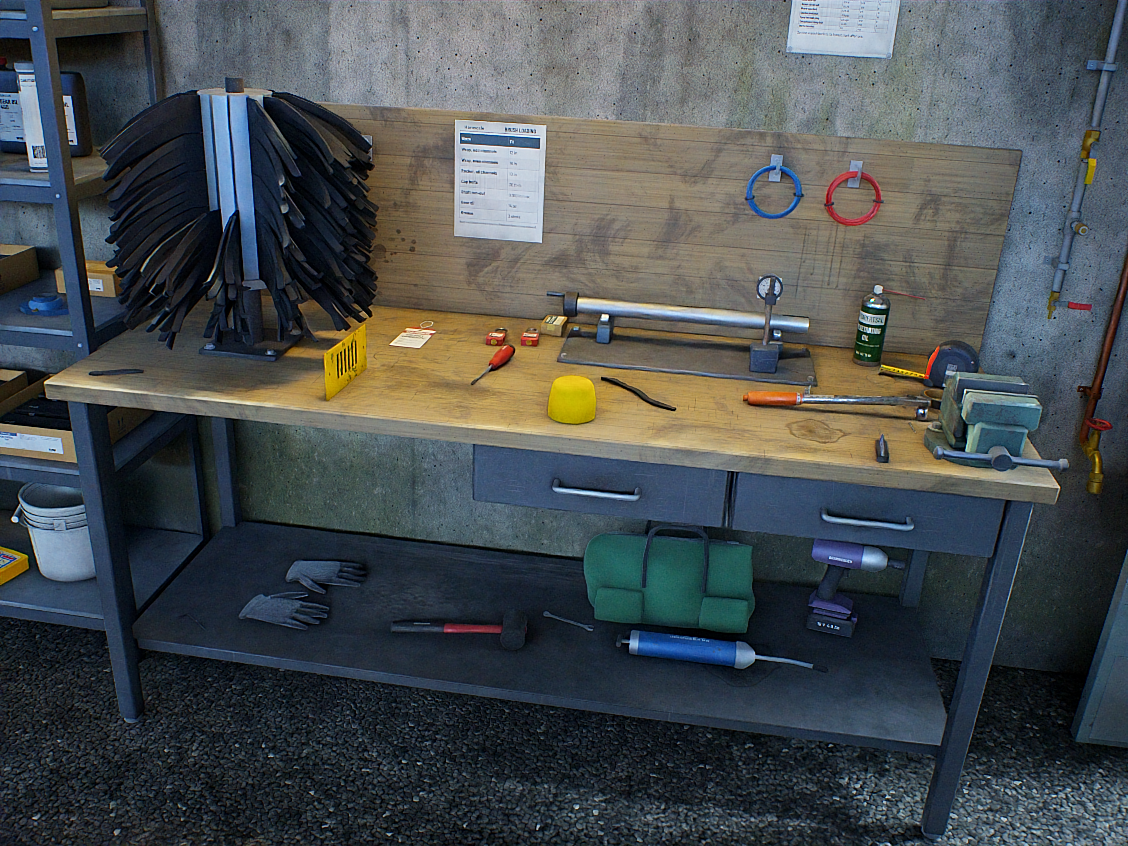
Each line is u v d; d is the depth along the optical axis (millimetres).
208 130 2069
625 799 2305
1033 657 2792
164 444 2705
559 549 2881
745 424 2029
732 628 2503
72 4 2214
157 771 2313
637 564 2527
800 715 2263
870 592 2787
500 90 2407
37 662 2648
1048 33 2182
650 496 1988
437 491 2866
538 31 2341
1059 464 1738
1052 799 2353
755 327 2368
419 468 2846
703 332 2528
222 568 2706
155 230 2090
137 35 2482
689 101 2352
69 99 2369
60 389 2072
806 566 2785
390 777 2335
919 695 2343
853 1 2213
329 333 2418
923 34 2221
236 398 2035
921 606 2781
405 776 2340
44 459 2495
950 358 2229
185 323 2441
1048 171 2293
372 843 2153
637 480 1978
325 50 2430
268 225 2086
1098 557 2646
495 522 2878
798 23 2247
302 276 2056
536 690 2304
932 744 2191
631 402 2108
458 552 2837
